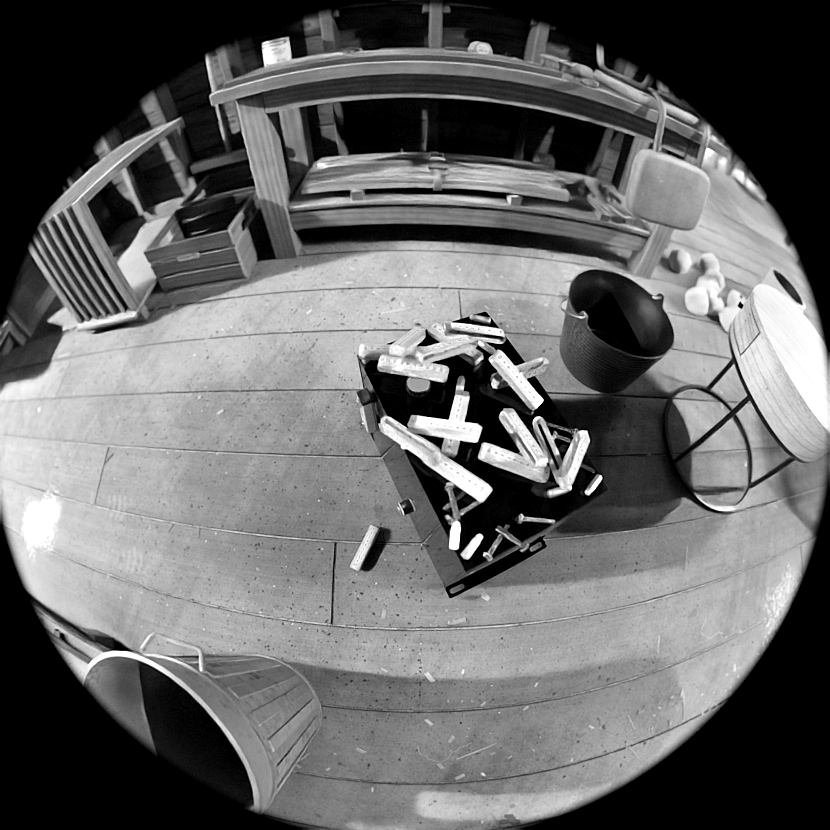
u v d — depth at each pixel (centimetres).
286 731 39.4
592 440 93.2
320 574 77.8
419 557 80.0
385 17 77.9
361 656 69.0
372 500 86.2
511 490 51.8
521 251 130.7
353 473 89.4
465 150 152.0
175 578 74.8
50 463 87.7
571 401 98.9
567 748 55.2
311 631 71.4
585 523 82.7
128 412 97.6
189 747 39.2
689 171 70.5
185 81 89.3
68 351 113.2
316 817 45.6
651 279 128.0
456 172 105.8
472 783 52.3
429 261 126.0
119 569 74.0
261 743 30.8
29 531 74.4
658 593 72.6
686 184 74.7
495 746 57.5
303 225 117.5
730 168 270.0
